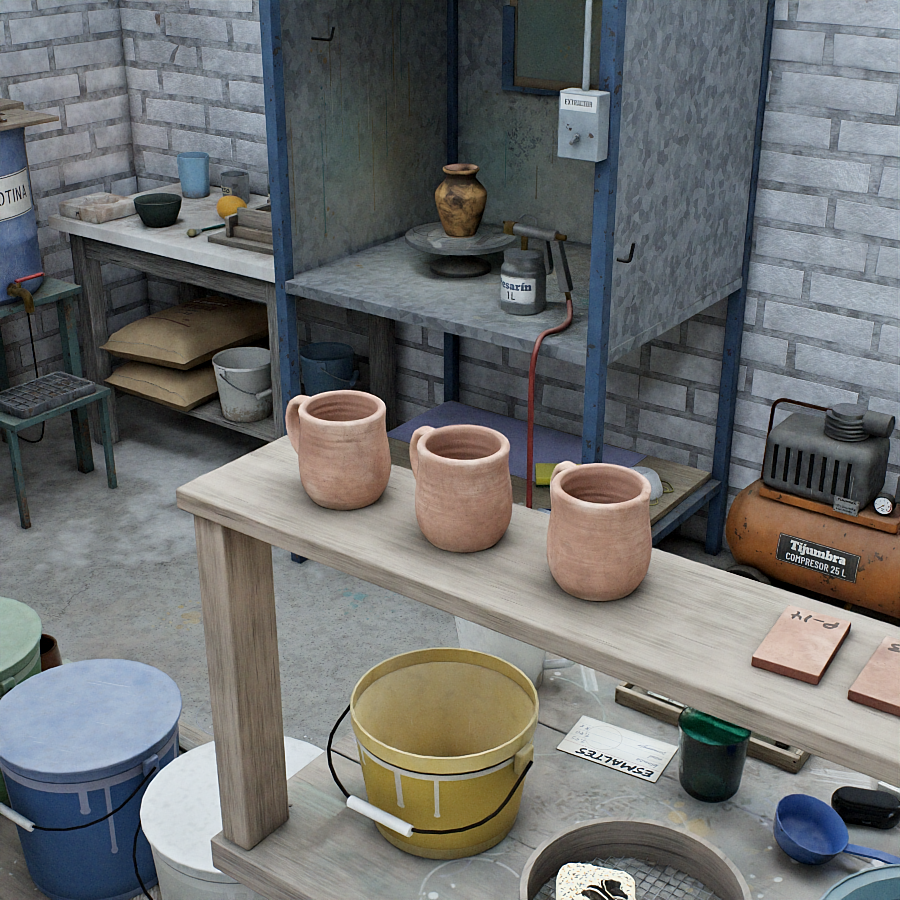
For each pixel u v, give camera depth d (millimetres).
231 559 1248
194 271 3720
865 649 983
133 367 4097
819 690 935
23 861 2044
